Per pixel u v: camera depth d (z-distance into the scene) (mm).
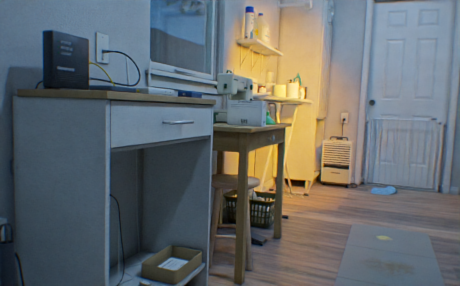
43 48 1164
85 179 1075
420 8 4043
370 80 4289
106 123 1035
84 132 1063
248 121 1850
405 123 4186
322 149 4425
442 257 2212
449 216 3109
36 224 1163
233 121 1886
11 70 1168
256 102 1826
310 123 3882
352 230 2648
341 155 4118
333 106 4362
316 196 3658
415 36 4083
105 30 1542
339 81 4317
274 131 2160
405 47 4129
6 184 1179
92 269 1090
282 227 2666
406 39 4119
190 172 1721
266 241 2368
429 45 4039
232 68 2819
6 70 1152
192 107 1487
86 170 1071
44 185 1137
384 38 4202
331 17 4221
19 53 1189
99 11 1503
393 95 4212
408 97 4155
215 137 1789
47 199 1137
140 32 1756
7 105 1164
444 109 4031
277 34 3875
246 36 2833
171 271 1505
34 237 1171
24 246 1191
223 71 2668
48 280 1162
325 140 4158
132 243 1810
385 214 3112
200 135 1569
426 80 4076
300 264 2048
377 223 2853
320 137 4416
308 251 2239
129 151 1736
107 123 1039
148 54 1824
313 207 3243
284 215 2880
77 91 1054
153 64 1970
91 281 1095
